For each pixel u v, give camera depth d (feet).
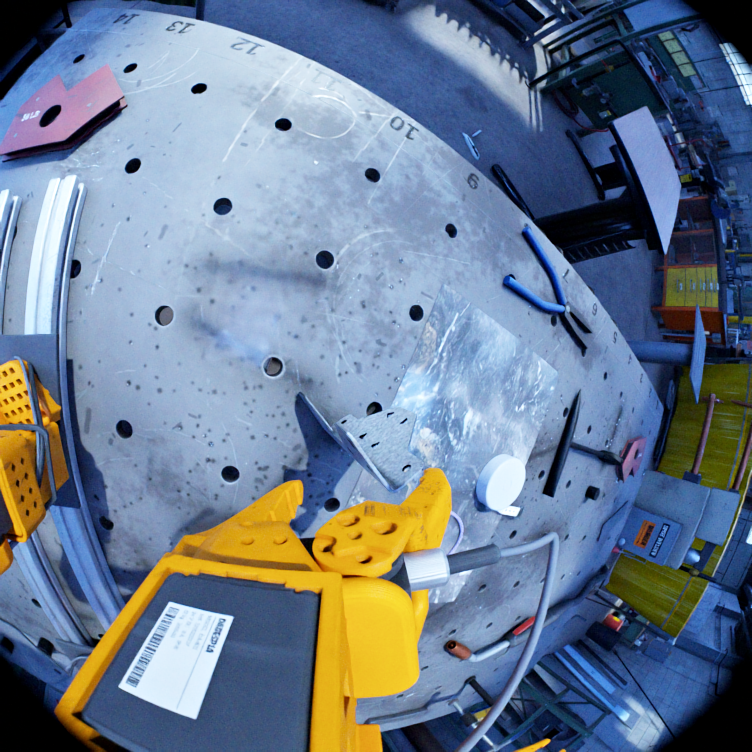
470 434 1.138
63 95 0.366
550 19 4.237
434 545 0.296
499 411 1.190
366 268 0.919
